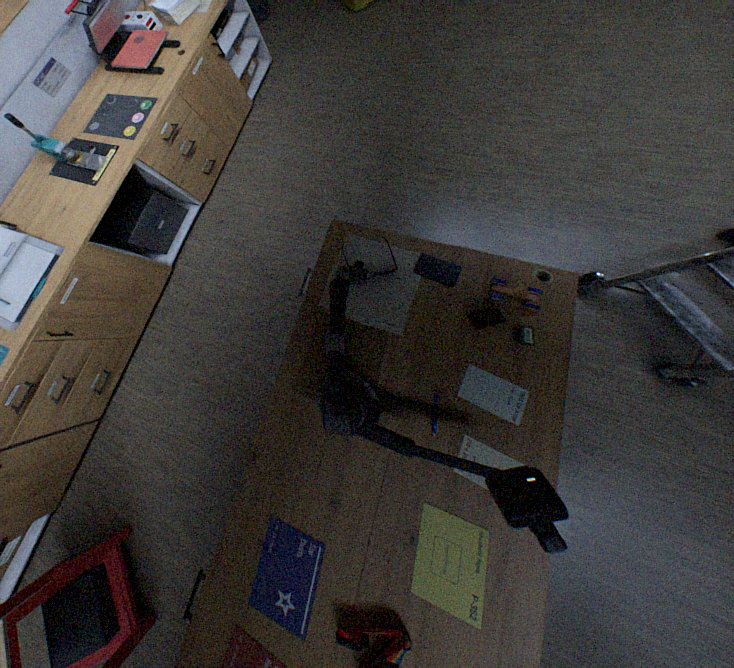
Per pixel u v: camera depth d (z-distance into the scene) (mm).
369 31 2883
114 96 2082
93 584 1595
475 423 974
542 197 1965
